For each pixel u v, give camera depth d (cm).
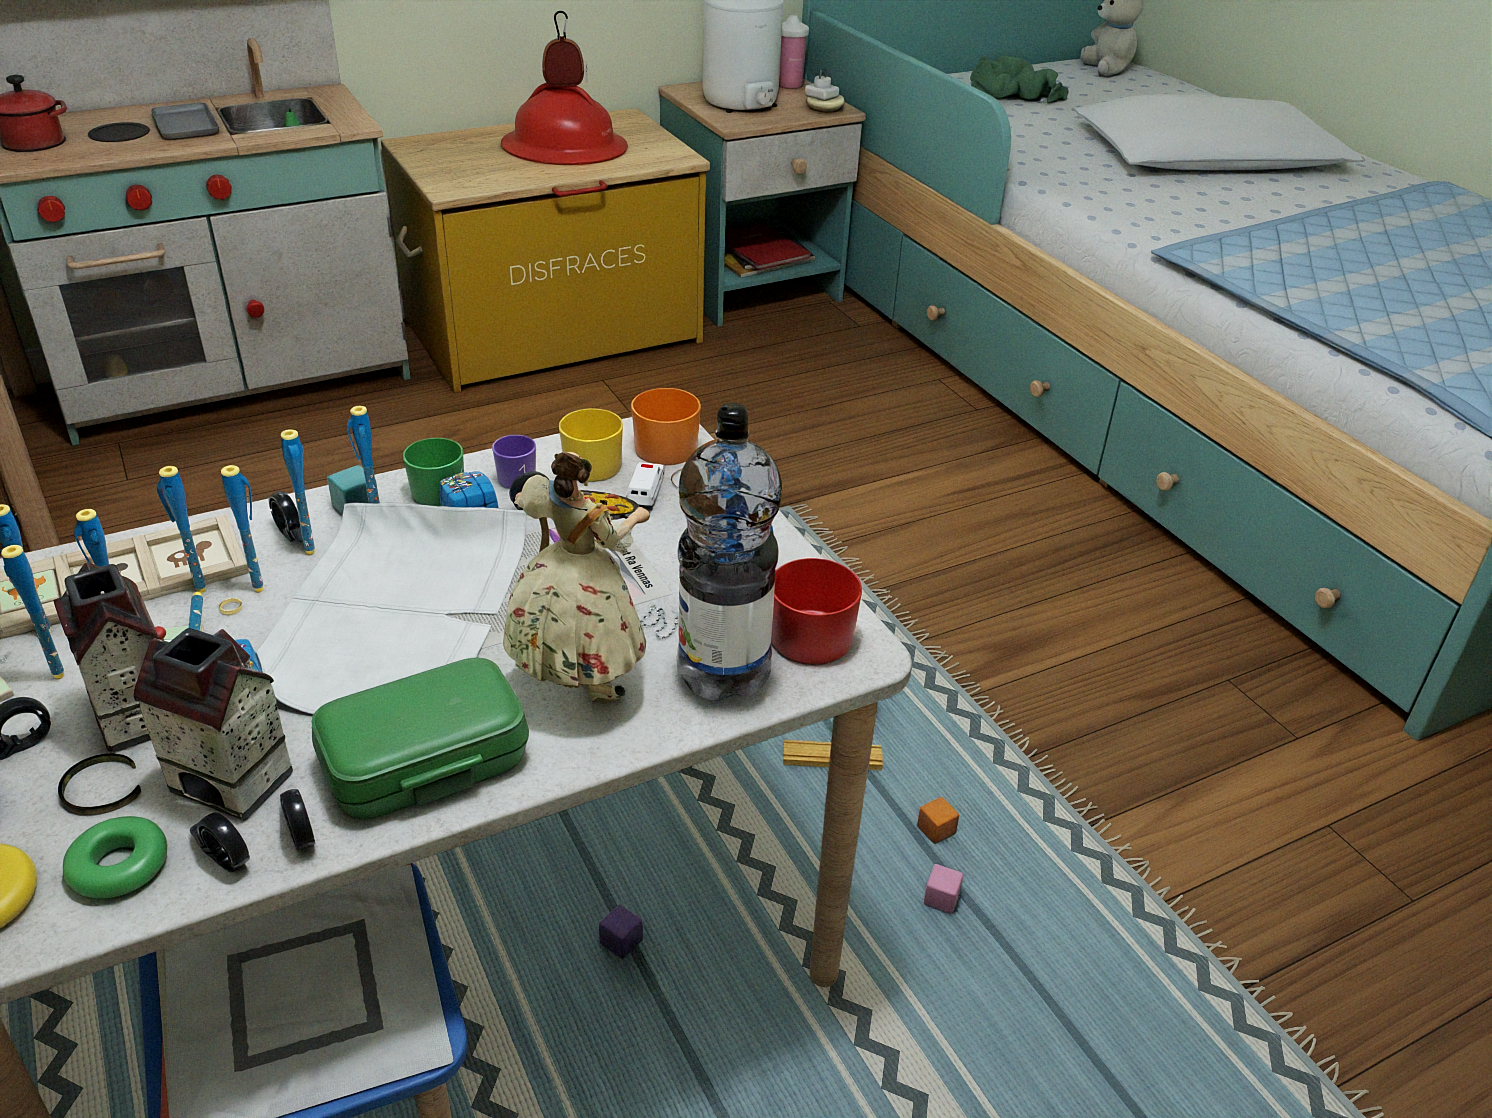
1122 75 313.8
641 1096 142.6
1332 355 198.6
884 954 158.9
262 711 103.5
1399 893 170.1
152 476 238.7
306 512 131.9
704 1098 142.7
